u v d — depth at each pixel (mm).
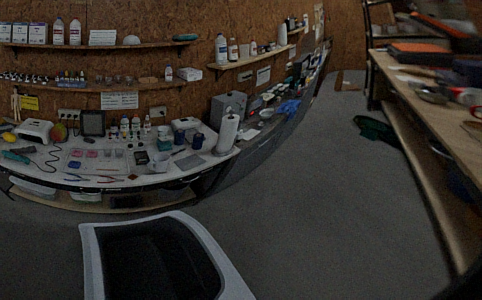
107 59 1152
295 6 1266
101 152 711
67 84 962
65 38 1184
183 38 1037
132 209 412
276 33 1191
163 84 940
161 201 476
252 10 1250
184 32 1203
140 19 1225
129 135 913
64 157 633
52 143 767
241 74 1071
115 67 1139
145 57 1157
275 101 791
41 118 1023
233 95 907
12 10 1227
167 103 1069
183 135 720
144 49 1172
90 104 1067
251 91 1059
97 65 1141
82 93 1087
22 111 1029
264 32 1196
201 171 434
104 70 1132
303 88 542
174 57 1157
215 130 815
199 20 1226
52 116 1032
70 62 1142
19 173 420
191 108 1053
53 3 1246
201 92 1084
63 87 922
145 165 564
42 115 1030
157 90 1096
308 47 1109
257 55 1025
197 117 1030
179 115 1041
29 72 1113
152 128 985
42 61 1138
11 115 1012
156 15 1233
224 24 1218
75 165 562
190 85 1101
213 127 867
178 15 1235
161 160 550
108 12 1235
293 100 538
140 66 1141
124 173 501
